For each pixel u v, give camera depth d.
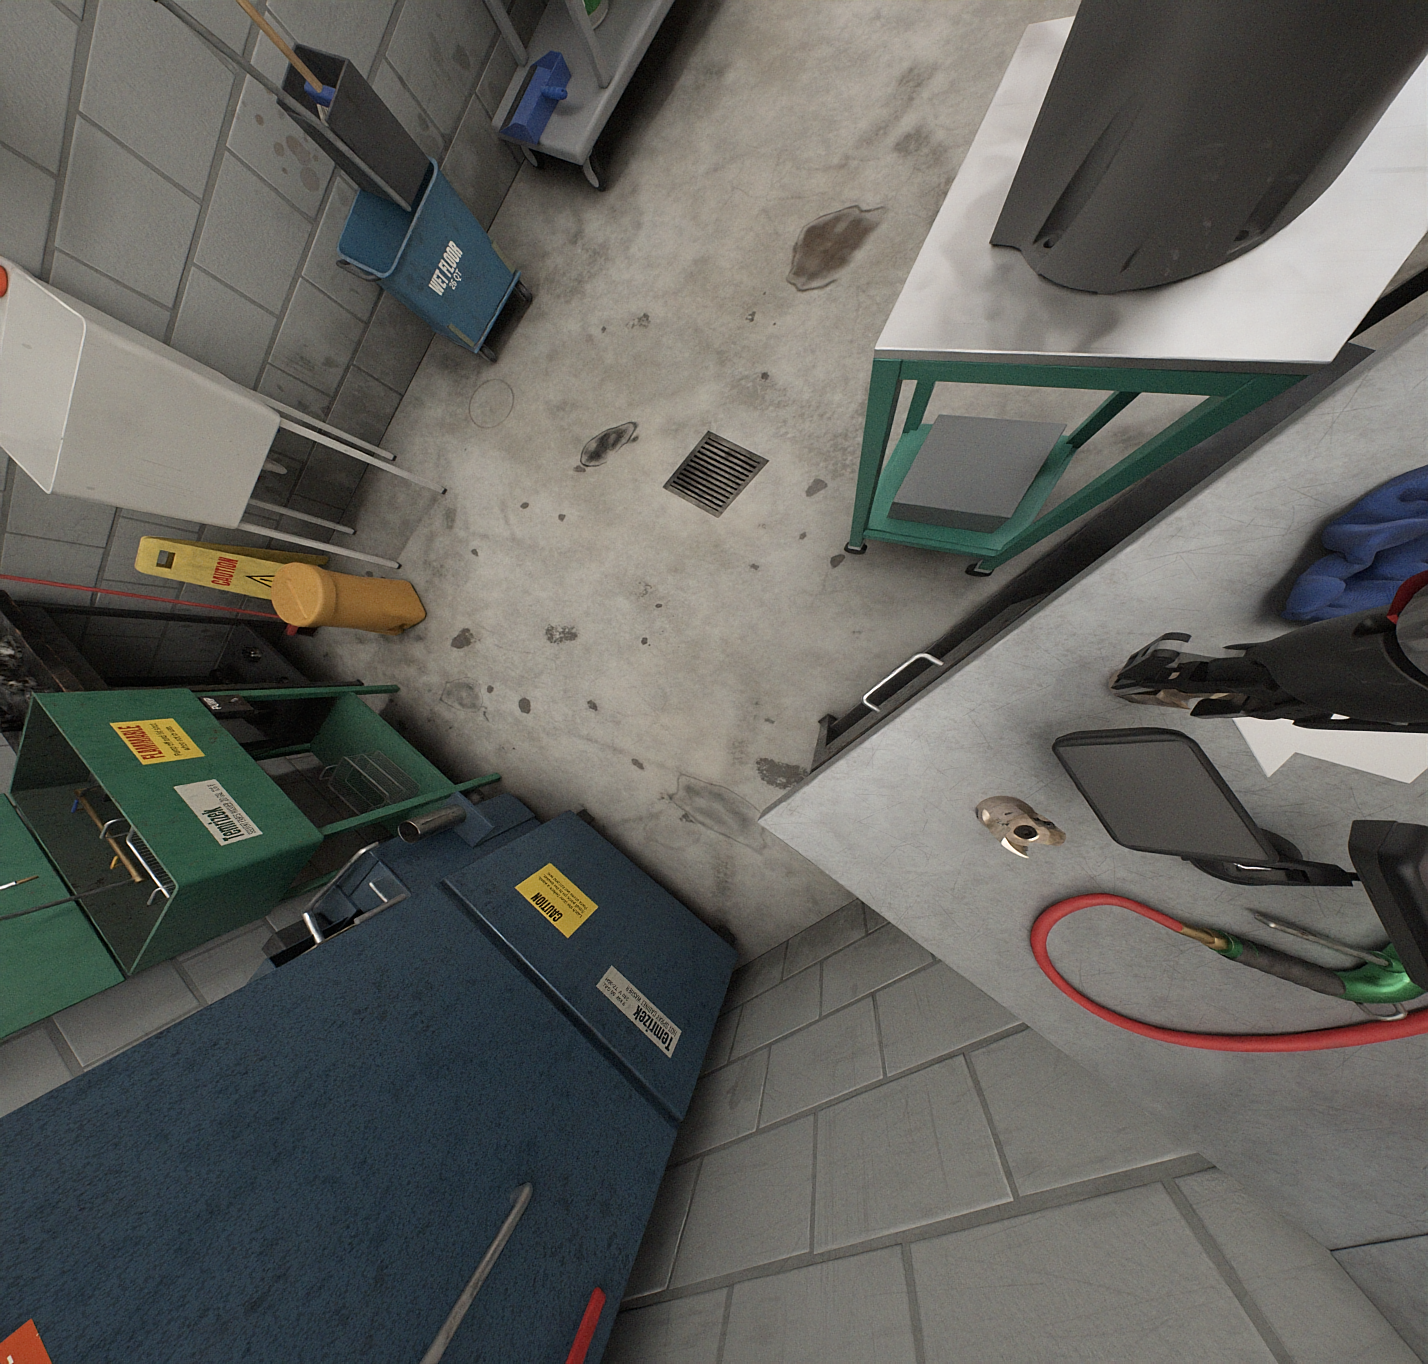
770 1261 0.603
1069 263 0.355
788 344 1.207
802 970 1.178
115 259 1.092
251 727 2.019
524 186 1.452
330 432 1.580
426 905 0.960
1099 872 0.343
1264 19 0.226
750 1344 0.537
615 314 1.383
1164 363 0.359
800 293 1.183
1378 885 0.225
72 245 1.040
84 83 0.910
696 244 1.269
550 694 1.640
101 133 0.961
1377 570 0.257
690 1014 1.085
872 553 1.187
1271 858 0.229
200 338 1.283
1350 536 0.259
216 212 1.135
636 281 1.347
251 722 1.887
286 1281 0.492
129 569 1.603
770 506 1.272
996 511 0.814
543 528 1.571
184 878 0.899
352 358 1.549
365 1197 0.572
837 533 1.214
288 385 1.493
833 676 1.259
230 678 1.966
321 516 1.901
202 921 1.056
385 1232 0.557
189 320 1.243
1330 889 0.297
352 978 0.773
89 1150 0.498
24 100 0.886
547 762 1.681
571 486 1.510
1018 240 0.373
